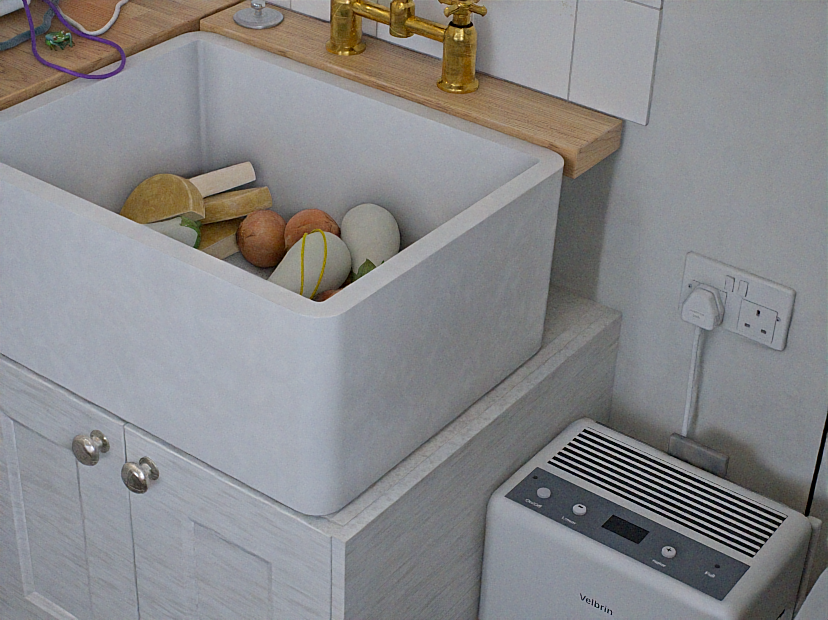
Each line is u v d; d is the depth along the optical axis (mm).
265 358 1589
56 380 1848
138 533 1879
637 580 1779
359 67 2005
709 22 1787
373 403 1650
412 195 1975
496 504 1872
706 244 1918
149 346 1703
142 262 1645
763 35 1752
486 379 1854
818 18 1703
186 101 2112
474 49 1931
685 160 1885
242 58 2058
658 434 2093
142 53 2041
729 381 1985
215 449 1712
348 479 1665
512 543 1877
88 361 1789
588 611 1847
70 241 1707
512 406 1864
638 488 1891
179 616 1903
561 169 1816
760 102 1790
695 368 2009
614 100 1901
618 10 1843
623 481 1901
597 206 1995
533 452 1964
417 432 1757
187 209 2000
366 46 2063
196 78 2113
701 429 2045
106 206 2053
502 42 1966
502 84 1977
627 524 1832
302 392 1579
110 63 2021
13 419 1953
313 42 2067
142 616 1956
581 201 2007
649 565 1773
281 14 2132
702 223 1909
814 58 1726
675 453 1963
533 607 1903
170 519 1824
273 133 2080
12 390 1916
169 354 1687
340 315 1533
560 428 2008
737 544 1808
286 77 2024
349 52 2032
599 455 1943
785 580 1834
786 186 1816
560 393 1968
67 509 1974
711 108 1833
